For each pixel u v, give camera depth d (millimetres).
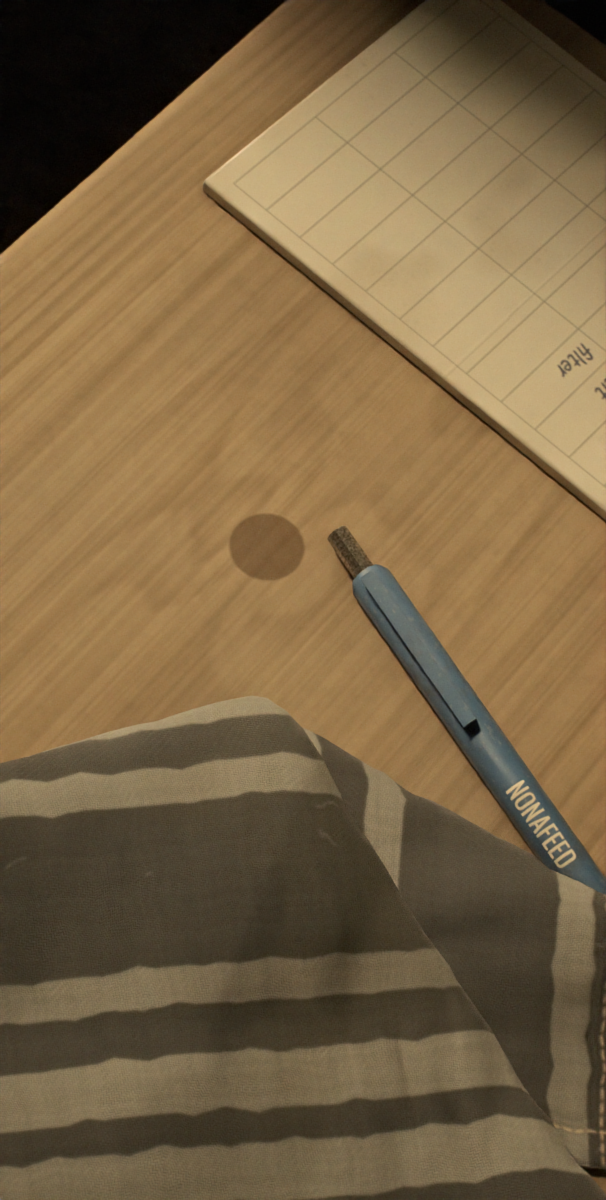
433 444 736
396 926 649
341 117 776
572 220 776
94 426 717
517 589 720
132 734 660
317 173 765
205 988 638
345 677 697
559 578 725
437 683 691
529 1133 637
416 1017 646
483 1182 632
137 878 644
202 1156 625
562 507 735
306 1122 635
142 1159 622
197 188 760
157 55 1959
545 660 712
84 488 708
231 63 783
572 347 755
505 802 685
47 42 1944
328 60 790
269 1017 641
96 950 638
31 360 722
